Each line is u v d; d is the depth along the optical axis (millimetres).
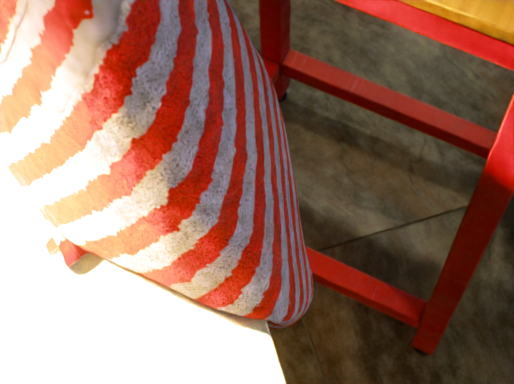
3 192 583
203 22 405
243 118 457
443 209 1659
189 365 534
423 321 1421
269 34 1568
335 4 1848
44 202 526
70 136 444
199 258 483
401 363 1548
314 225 1655
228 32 436
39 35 392
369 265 1621
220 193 452
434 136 1598
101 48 373
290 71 1640
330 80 1615
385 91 1603
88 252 558
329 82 1614
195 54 401
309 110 1751
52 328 545
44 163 493
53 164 485
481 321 1573
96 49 375
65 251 549
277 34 1556
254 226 487
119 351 538
